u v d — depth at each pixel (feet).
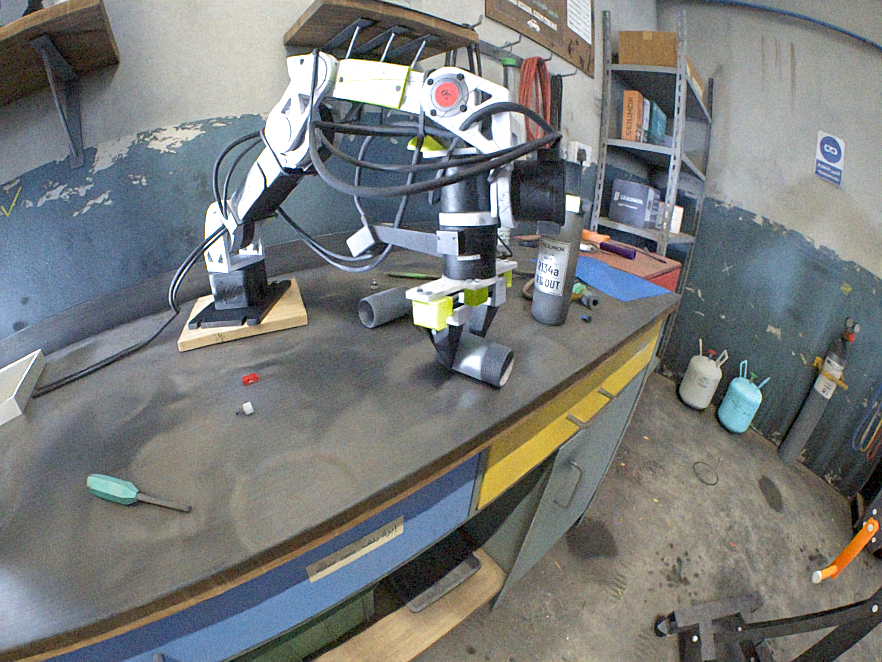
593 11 2.735
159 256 1.849
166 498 0.763
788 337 3.982
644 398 6.129
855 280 2.355
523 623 2.971
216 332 1.465
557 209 0.792
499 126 0.715
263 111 1.806
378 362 1.328
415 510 1.129
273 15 1.456
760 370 4.692
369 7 1.252
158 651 0.697
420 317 0.955
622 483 4.405
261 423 1.028
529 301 1.908
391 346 1.436
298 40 1.568
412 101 0.803
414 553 1.284
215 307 1.659
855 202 1.877
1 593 0.397
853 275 2.372
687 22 3.062
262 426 1.017
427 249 1.103
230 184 1.930
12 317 1.285
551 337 1.519
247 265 1.604
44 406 1.071
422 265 2.515
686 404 5.912
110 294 1.693
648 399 6.097
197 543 0.668
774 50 1.913
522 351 1.402
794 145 2.598
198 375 1.267
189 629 0.739
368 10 1.262
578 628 2.836
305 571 0.925
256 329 1.535
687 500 3.972
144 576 0.575
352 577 1.095
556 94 2.950
